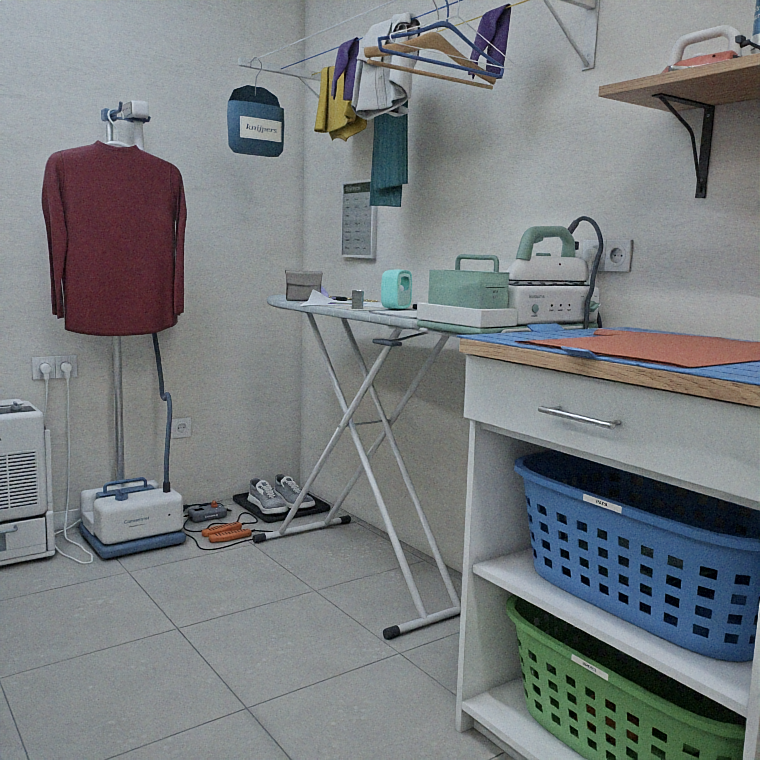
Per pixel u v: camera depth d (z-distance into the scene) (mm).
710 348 1410
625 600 1444
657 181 1847
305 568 2559
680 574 1286
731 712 1604
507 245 2272
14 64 2537
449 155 2456
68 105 2649
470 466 1611
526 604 1714
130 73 2753
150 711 1753
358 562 2621
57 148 2649
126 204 2610
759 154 1643
